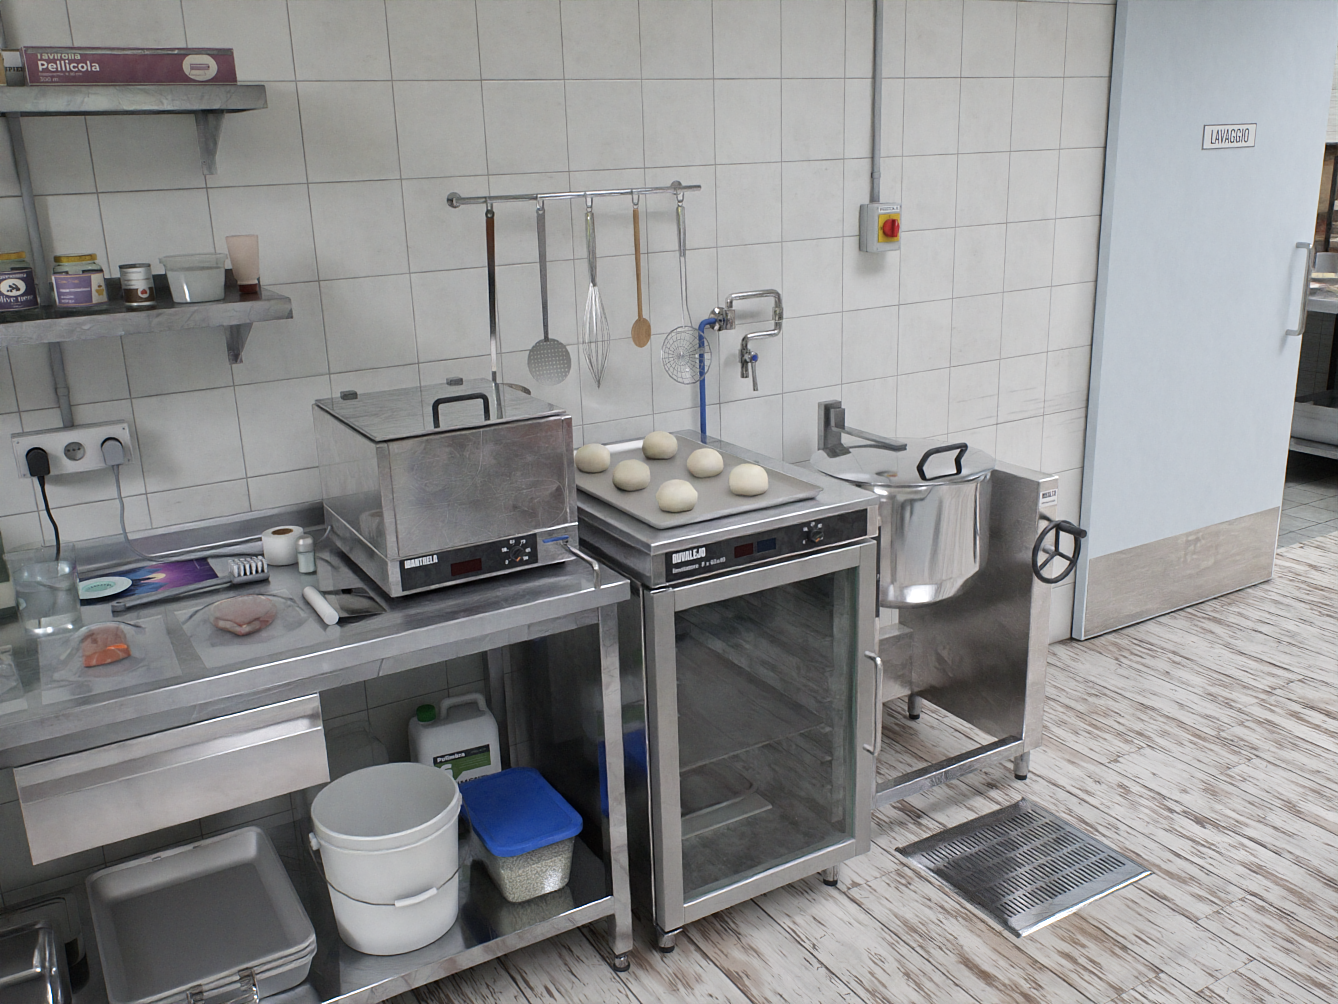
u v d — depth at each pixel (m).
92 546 2.400
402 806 2.460
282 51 2.389
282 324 2.513
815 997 2.403
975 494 2.800
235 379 2.491
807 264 3.154
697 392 3.074
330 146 2.478
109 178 2.288
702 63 2.863
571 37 2.684
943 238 3.368
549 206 2.752
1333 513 5.248
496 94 2.628
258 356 2.503
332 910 2.418
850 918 2.642
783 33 2.955
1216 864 2.790
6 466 2.314
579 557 2.211
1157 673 3.773
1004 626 3.092
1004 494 3.011
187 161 2.349
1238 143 3.813
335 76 2.451
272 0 2.358
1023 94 3.393
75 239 2.283
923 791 3.142
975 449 2.997
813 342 3.224
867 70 3.107
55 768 1.826
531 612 2.157
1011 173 3.440
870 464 2.852
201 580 2.323
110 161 2.282
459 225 2.655
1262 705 3.543
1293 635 4.017
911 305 3.367
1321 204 6.138
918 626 3.392
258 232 2.446
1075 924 2.596
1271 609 4.238
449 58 2.559
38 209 2.240
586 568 2.318
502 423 2.205
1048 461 3.802
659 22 2.783
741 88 2.932
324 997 2.169
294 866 2.572
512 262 2.738
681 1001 2.404
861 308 3.279
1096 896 2.681
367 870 2.205
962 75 3.267
